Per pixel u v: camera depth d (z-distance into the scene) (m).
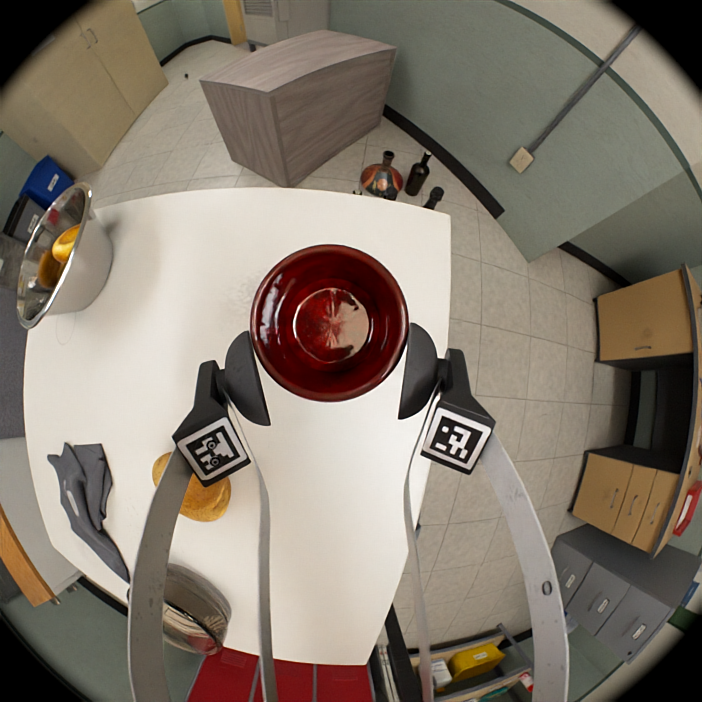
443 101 0.765
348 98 0.749
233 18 0.793
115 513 0.213
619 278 1.099
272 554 0.229
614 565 0.494
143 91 0.880
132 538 0.212
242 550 0.227
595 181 0.489
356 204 0.267
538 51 0.247
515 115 0.567
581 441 1.045
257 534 0.231
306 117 0.707
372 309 0.142
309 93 0.598
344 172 1.064
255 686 0.419
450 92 0.693
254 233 0.257
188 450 0.065
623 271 1.009
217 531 0.227
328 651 0.214
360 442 0.247
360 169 1.071
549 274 1.102
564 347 1.074
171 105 1.062
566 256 1.129
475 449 0.071
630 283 1.076
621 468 0.718
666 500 0.363
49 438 0.209
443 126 0.898
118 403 0.230
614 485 0.726
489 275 1.068
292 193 0.263
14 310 0.279
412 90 0.822
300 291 0.137
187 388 0.239
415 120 0.991
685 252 0.469
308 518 0.237
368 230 0.265
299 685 0.486
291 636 0.214
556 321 1.082
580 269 1.133
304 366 0.134
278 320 0.123
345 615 0.225
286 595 0.224
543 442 1.025
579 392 1.064
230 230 0.255
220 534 0.227
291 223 0.260
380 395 0.252
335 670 0.626
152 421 0.232
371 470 0.245
